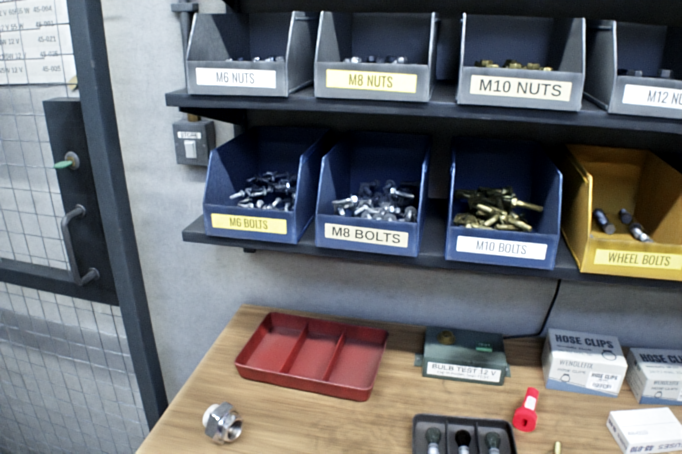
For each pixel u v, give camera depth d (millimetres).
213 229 759
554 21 743
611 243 633
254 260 1095
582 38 571
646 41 733
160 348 1266
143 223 1122
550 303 986
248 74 652
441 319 1054
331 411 821
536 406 825
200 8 904
